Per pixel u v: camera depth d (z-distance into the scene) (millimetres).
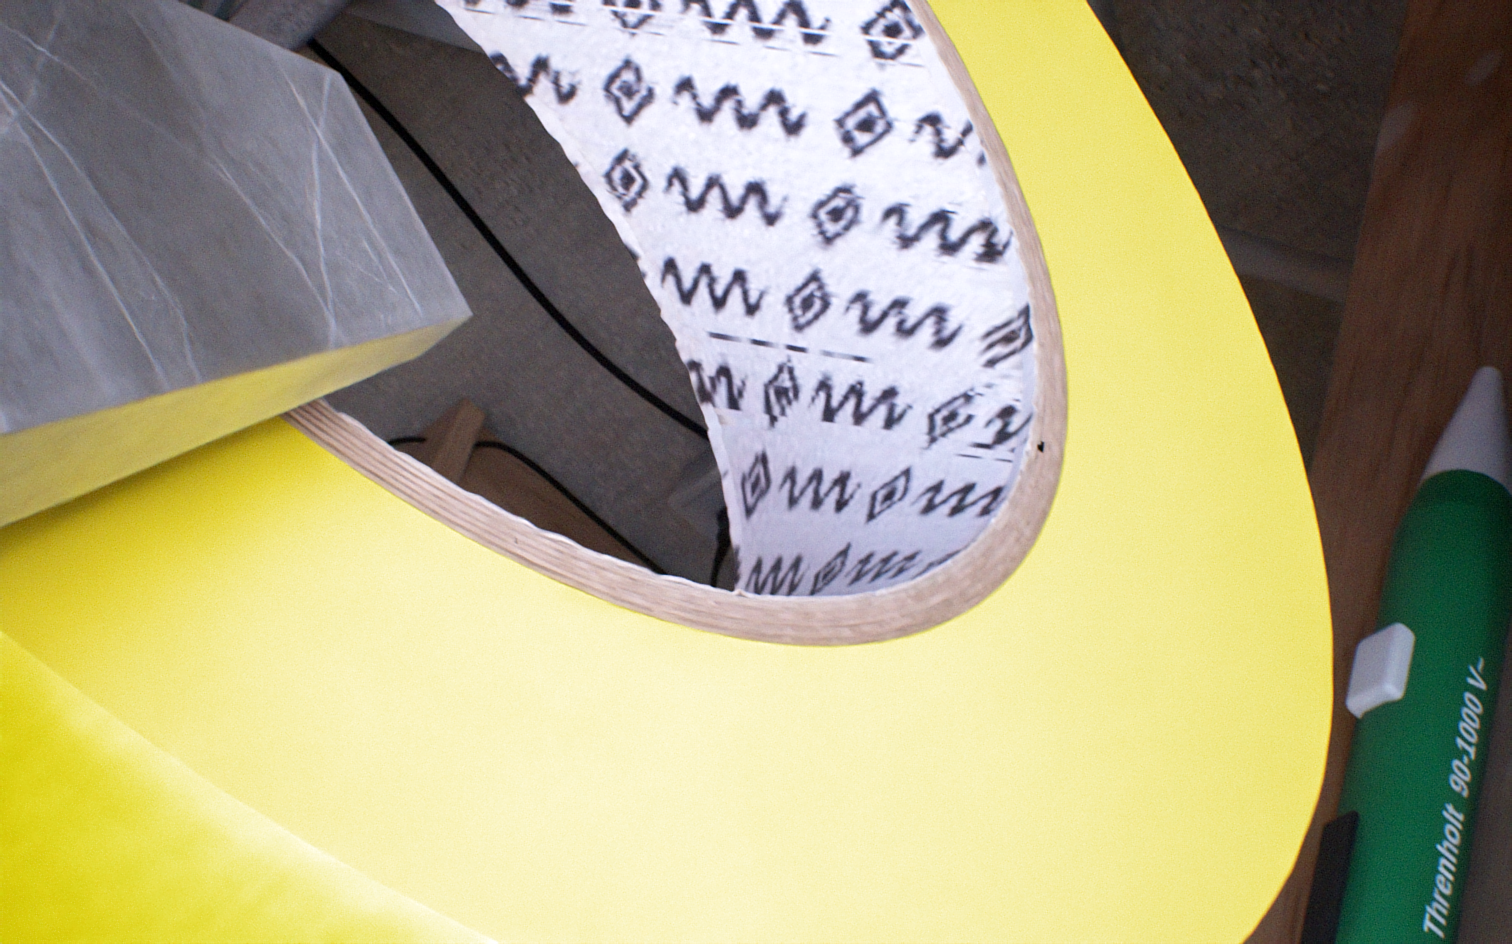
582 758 139
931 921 149
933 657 161
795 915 142
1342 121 2128
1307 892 473
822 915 144
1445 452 488
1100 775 166
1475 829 452
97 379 109
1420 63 615
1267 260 1859
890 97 201
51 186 113
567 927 132
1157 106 2154
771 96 206
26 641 121
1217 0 2091
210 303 119
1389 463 531
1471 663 458
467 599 140
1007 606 169
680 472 2469
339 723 130
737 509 204
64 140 116
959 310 193
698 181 209
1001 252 193
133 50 125
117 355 111
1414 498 483
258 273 123
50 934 128
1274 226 2194
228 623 129
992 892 153
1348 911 430
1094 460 184
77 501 127
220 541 131
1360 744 452
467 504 143
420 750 132
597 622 145
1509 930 433
